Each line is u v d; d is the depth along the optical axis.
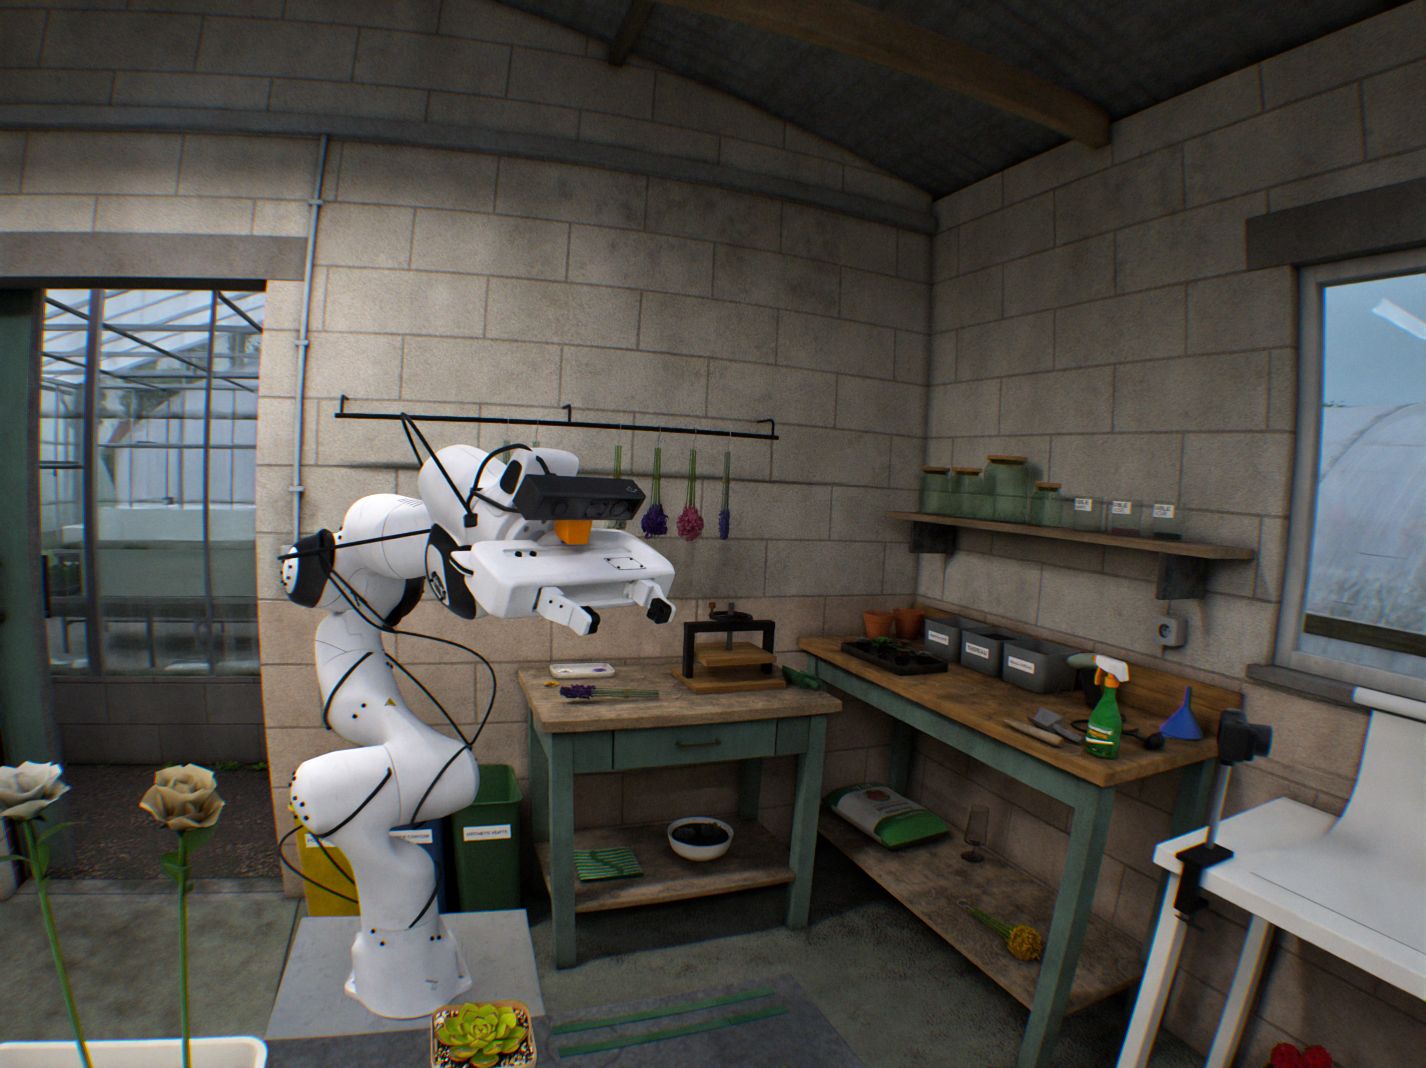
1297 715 1.487
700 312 2.514
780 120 2.530
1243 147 1.547
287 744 2.176
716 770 2.742
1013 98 1.799
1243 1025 1.485
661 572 0.691
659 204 2.413
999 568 2.517
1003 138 2.272
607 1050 0.658
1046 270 2.254
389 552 0.900
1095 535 1.859
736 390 2.596
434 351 2.215
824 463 2.754
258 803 2.873
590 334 2.388
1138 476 1.955
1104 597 2.076
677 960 2.136
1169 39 1.553
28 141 1.648
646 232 2.410
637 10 1.949
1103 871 2.012
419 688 2.319
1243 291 1.602
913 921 2.381
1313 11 1.285
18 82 1.604
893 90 2.189
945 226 2.735
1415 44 1.118
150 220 1.832
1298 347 1.513
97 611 2.921
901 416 2.854
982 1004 1.915
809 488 2.743
